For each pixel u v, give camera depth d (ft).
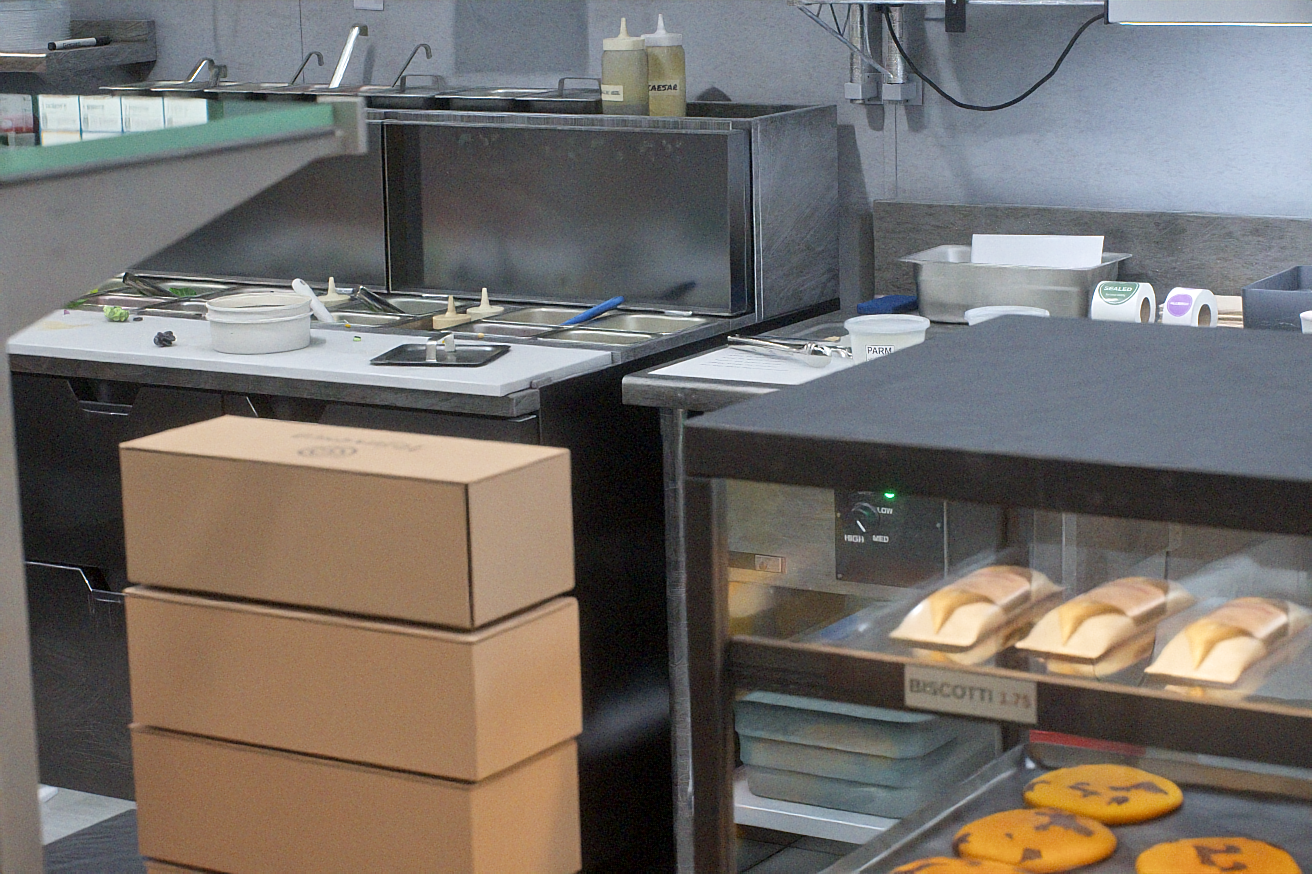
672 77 16.049
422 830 5.276
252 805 5.488
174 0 18.510
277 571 5.355
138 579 5.539
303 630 5.332
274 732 5.413
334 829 5.389
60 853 8.126
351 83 17.899
